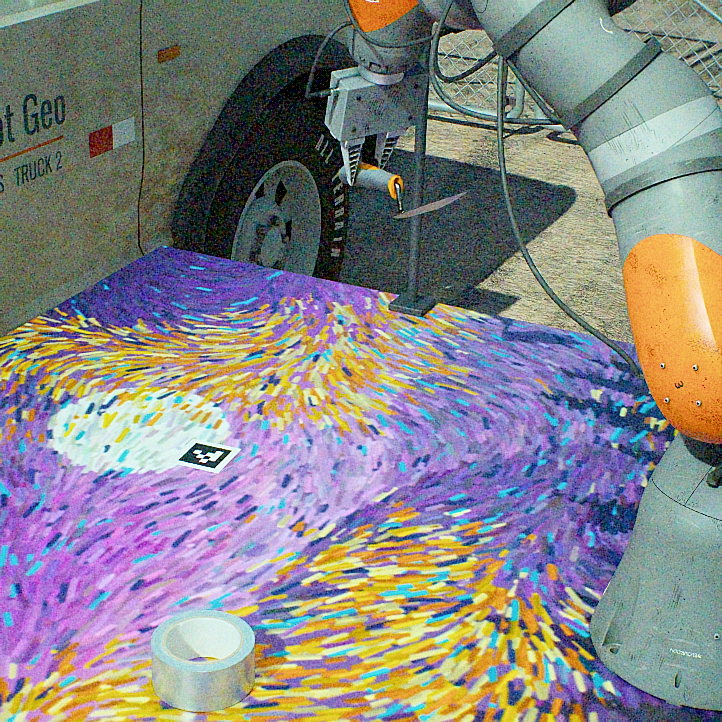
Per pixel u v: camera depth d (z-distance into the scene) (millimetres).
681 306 1366
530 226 5120
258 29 3361
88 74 2840
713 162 1394
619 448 2016
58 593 1661
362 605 1659
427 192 5416
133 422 2039
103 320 2349
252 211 3698
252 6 3315
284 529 1800
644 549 1530
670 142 1394
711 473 1474
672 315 1371
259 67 3383
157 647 1492
